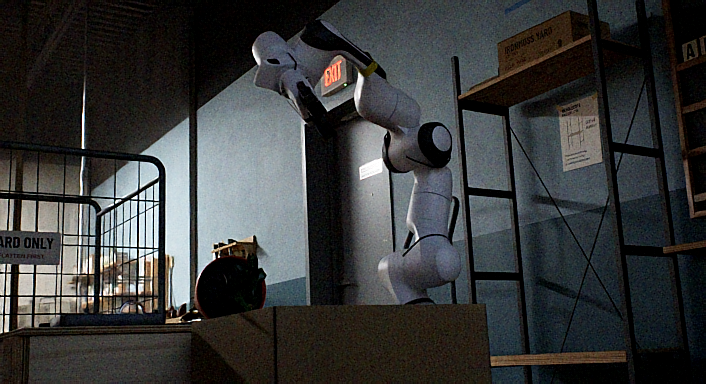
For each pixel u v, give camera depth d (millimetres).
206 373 1279
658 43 3001
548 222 3409
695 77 2841
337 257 5240
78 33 8853
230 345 1195
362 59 1988
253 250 5830
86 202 2922
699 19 2844
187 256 7019
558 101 3411
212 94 6796
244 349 1146
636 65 3080
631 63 3100
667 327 2880
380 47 4625
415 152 2104
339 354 1097
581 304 3224
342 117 5208
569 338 3264
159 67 8075
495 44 3780
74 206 10089
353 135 5192
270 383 1058
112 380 1328
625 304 2634
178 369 1395
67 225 9996
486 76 3818
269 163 5759
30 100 10053
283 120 5618
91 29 8783
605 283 3129
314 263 5155
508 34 3708
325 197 5300
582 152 3274
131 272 8268
